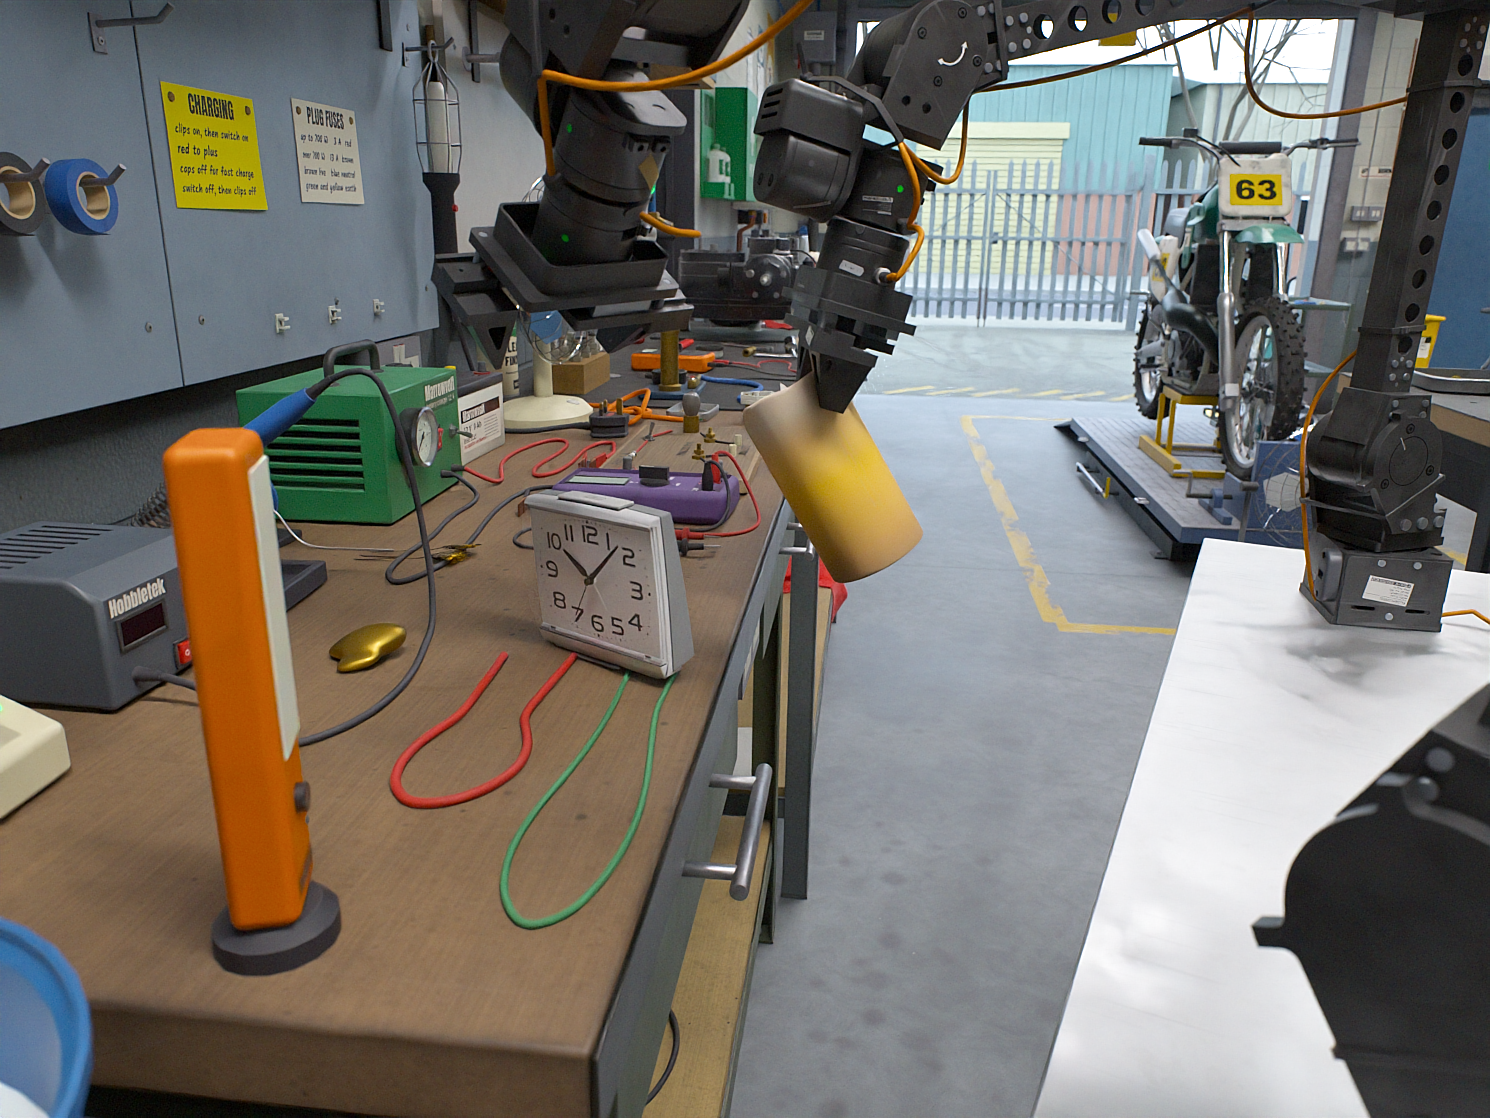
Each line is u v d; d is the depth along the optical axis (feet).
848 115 2.211
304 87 3.982
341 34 4.233
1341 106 21.625
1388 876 0.952
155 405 3.409
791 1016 5.431
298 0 3.913
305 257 4.046
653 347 8.088
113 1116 1.746
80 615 1.968
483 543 3.139
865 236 2.311
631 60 1.747
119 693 2.024
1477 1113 0.930
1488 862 0.888
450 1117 1.273
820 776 7.795
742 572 2.912
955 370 29.792
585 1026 1.263
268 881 1.316
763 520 3.424
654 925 1.546
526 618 2.553
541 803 1.724
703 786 1.989
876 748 8.223
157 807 1.717
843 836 7.035
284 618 1.326
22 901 1.478
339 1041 1.260
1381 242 2.918
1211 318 14.201
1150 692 9.285
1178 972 1.640
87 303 2.936
